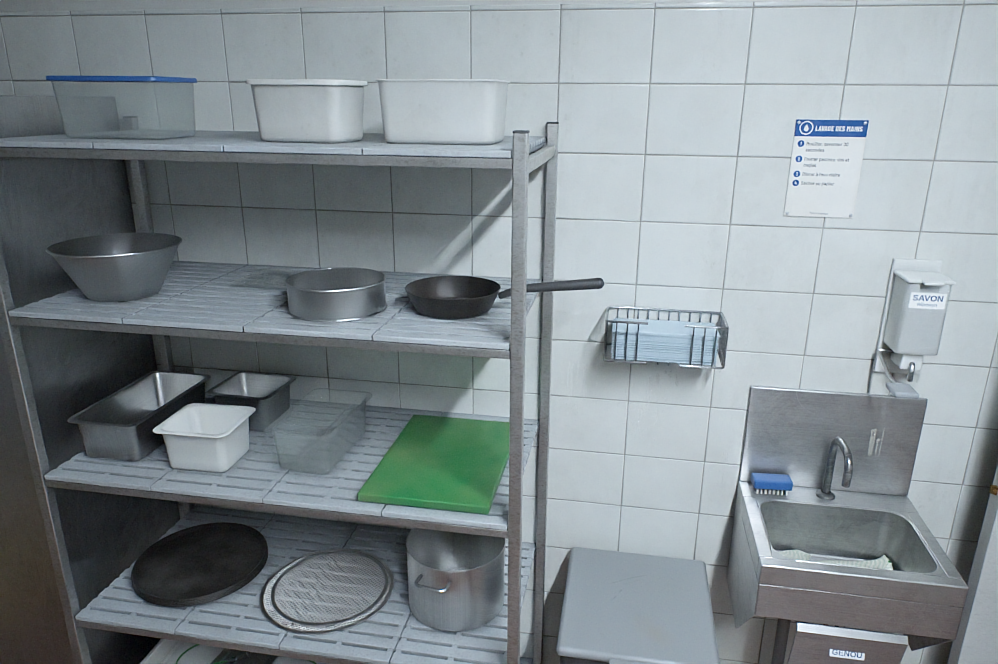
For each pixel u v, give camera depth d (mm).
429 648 1611
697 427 1807
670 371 1774
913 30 1460
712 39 1530
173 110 1793
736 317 1704
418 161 1218
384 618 1702
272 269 1832
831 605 1493
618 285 1731
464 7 1598
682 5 1520
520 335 1280
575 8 1559
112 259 1456
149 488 1542
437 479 1539
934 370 1661
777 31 1503
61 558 1653
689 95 1572
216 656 2019
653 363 1776
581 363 1809
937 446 1714
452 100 1294
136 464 1631
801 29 1495
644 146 1622
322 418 1872
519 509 1391
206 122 1788
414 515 1443
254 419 1775
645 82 1580
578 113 1625
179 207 1873
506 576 1855
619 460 1874
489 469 1582
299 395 1985
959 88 1477
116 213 1837
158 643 1983
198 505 2165
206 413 1698
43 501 1603
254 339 1382
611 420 1843
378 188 1762
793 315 1679
